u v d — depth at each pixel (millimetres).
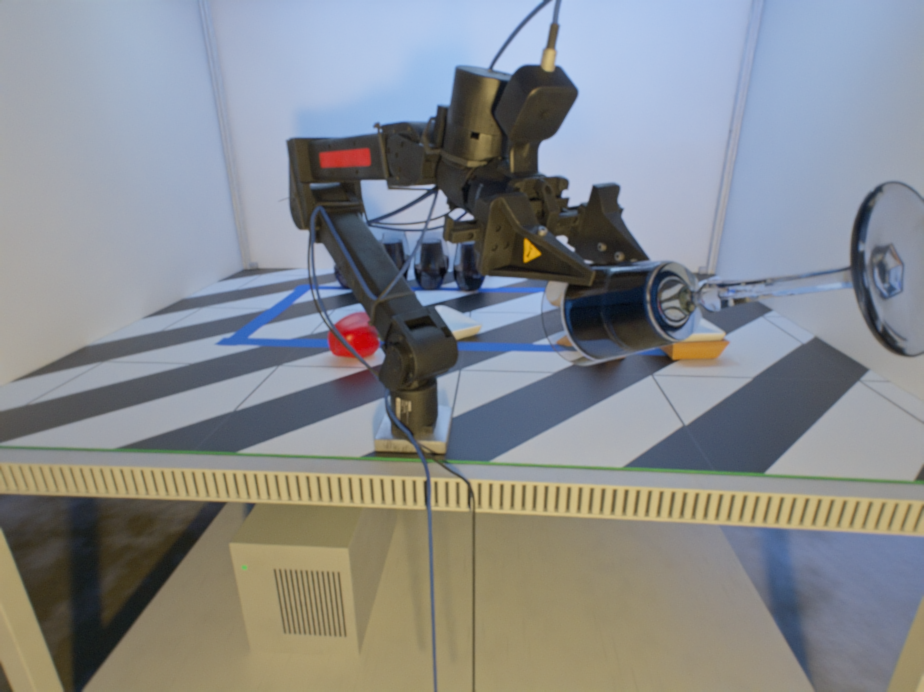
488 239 360
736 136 1301
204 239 1330
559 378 809
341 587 950
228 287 1338
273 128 1401
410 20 1285
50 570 1545
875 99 837
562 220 402
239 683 968
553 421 685
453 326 1000
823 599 1424
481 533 1323
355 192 702
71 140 921
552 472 584
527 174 397
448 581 1181
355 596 974
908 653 695
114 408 731
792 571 1514
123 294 1050
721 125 1313
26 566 1562
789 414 699
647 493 563
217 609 1120
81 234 945
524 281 1372
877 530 554
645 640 1042
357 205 686
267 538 944
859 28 880
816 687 1200
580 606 1116
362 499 600
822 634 1325
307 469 594
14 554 1608
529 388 777
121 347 949
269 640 1013
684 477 575
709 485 561
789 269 1064
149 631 1074
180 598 1148
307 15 1299
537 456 609
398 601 1132
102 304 996
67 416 711
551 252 349
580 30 1264
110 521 1737
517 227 348
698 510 565
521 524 1353
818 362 859
